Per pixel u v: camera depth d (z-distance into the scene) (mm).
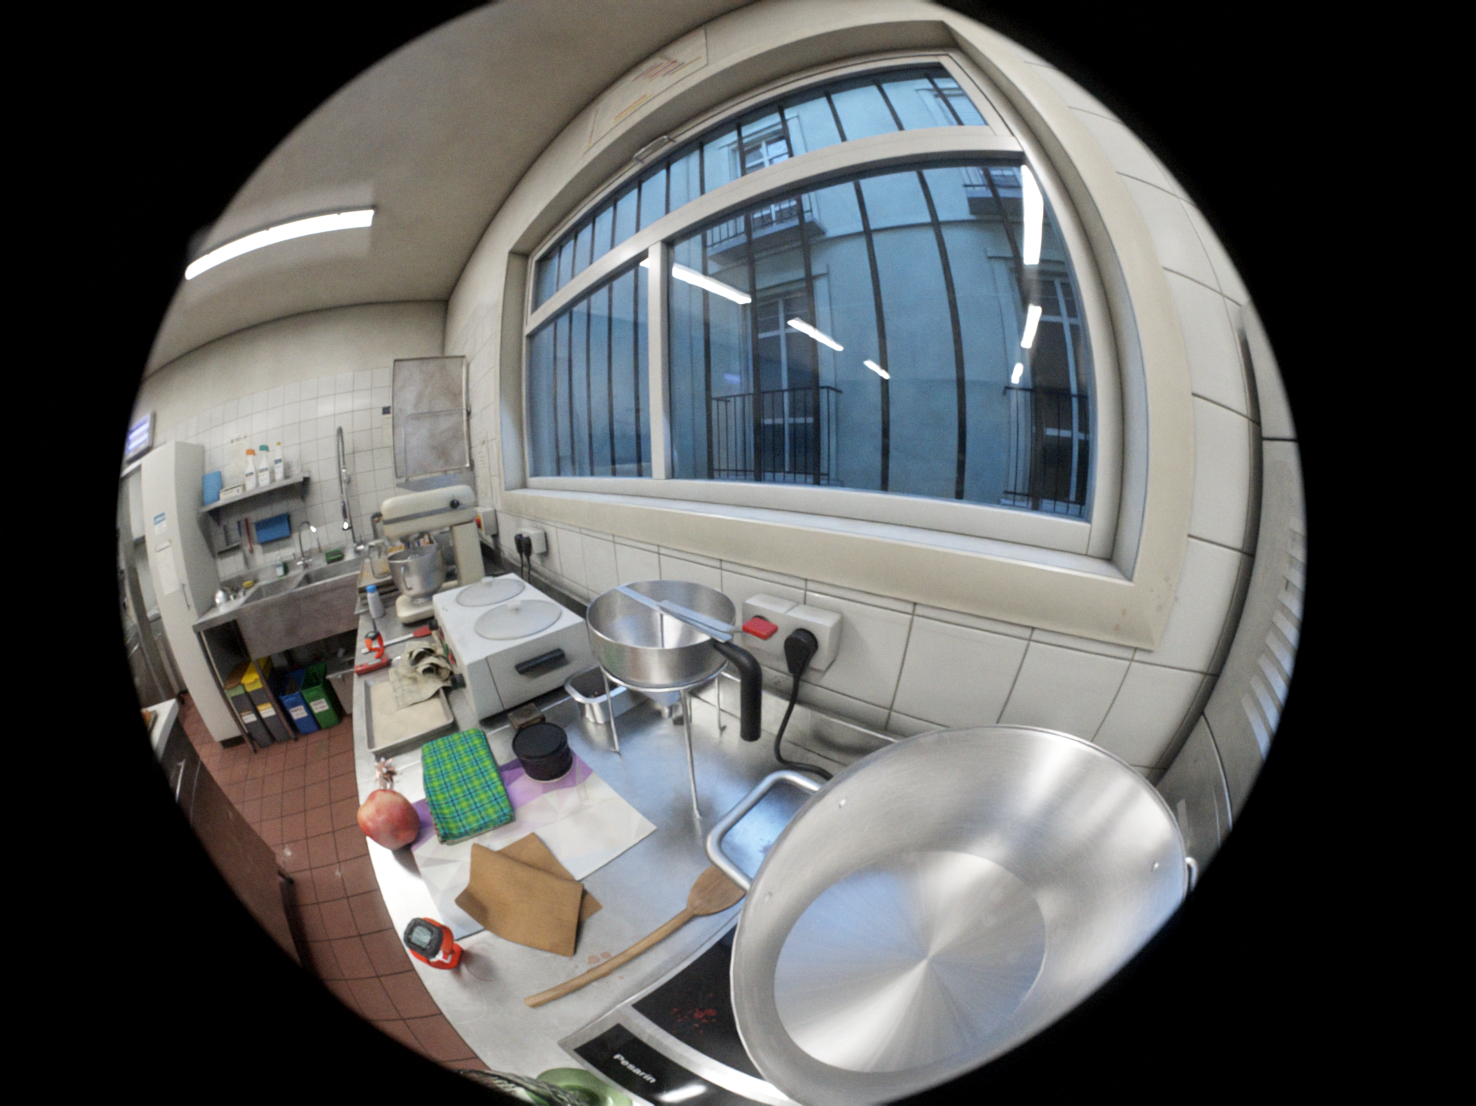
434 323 1862
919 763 217
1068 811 137
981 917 125
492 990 99
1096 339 212
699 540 592
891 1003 76
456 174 682
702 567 613
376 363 1615
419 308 1726
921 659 392
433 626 742
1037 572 278
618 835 354
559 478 1078
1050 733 177
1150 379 139
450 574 1358
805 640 424
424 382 1293
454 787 364
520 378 1180
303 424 1278
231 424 741
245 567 986
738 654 347
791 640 435
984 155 190
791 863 163
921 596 376
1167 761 126
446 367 1360
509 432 1198
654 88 373
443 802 331
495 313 1106
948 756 215
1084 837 109
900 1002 74
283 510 1257
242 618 738
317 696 1147
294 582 1160
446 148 492
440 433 1413
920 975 94
